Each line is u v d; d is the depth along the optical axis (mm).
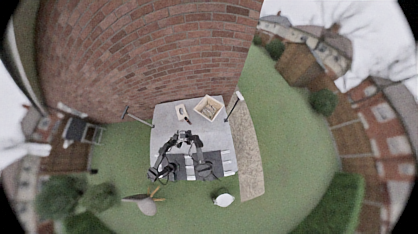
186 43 509
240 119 1879
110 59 321
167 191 1041
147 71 662
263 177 1149
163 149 506
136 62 507
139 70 606
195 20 333
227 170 778
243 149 1535
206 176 406
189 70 812
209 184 1184
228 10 265
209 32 441
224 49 605
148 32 315
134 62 496
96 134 1421
